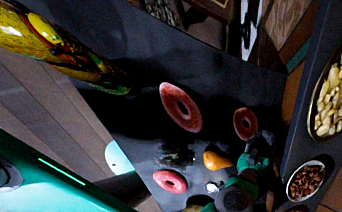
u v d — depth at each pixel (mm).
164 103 343
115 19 298
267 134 282
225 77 366
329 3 134
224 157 447
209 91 369
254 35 670
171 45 323
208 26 765
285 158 204
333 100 156
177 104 352
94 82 304
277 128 473
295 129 178
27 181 415
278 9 471
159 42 318
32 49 221
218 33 783
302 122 176
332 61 147
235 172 512
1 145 387
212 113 392
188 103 352
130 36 308
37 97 862
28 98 860
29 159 408
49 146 961
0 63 803
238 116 398
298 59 379
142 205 1289
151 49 319
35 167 409
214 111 391
